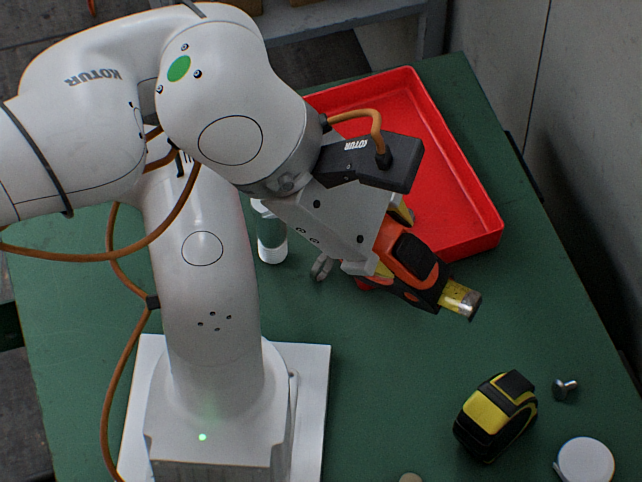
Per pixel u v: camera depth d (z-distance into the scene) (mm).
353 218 1004
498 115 1807
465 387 1326
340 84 1550
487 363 1341
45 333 1360
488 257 1414
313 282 1396
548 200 1704
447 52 1953
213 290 1046
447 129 1467
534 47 1618
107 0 2515
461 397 1320
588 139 1529
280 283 1395
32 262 1409
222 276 1049
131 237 1427
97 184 901
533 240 1426
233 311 1064
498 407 1225
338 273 1402
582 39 1475
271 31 1810
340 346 1352
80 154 889
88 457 1282
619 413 1310
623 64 1390
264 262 1410
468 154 1492
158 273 1072
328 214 984
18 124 892
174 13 941
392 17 1844
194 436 1195
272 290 1390
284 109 918
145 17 944
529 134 1710
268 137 912
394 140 913
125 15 2493
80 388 1324
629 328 1554
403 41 2161
